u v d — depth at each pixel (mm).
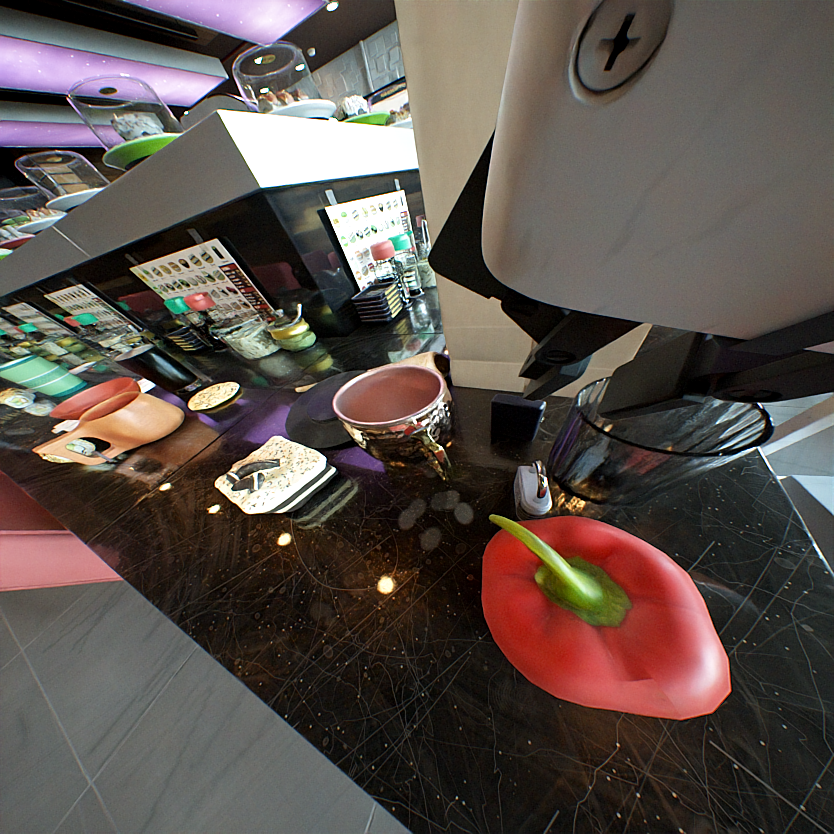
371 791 106
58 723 660
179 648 728
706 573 134
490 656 128
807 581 124
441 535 178
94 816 531
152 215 397
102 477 322
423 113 129
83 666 746
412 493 209
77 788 566
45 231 515
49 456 340
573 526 114
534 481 153
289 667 142
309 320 518
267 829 474
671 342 82
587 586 95
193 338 606
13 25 1937
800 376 50
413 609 150
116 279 613
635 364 96
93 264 590
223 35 2896
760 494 156
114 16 2153
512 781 101
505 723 112
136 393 356
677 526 153
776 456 770
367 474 234
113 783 560
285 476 202
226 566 196
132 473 315
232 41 3017
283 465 216
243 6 2242
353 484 229
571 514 170
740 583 129
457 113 125
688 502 161
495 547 119
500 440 230
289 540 201
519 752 106
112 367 729
